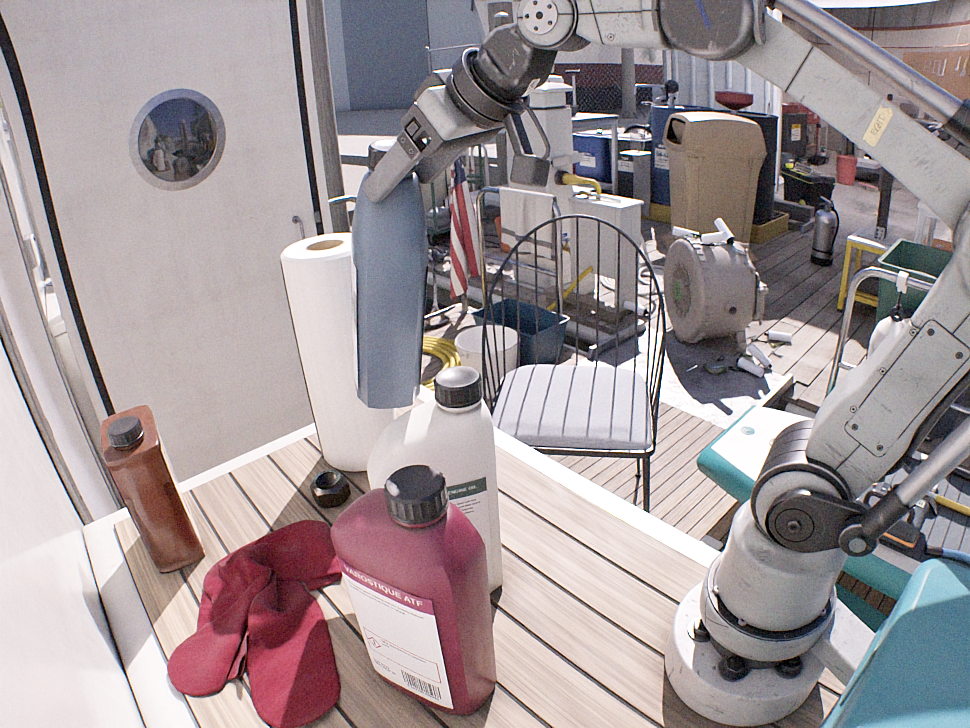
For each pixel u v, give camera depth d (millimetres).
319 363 670
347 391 685
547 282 3686
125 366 1431
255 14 1341
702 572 550
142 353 1456
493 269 3941
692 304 2775
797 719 382
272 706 436
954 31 7506
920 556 1228
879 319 2263
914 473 252
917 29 7857
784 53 264
